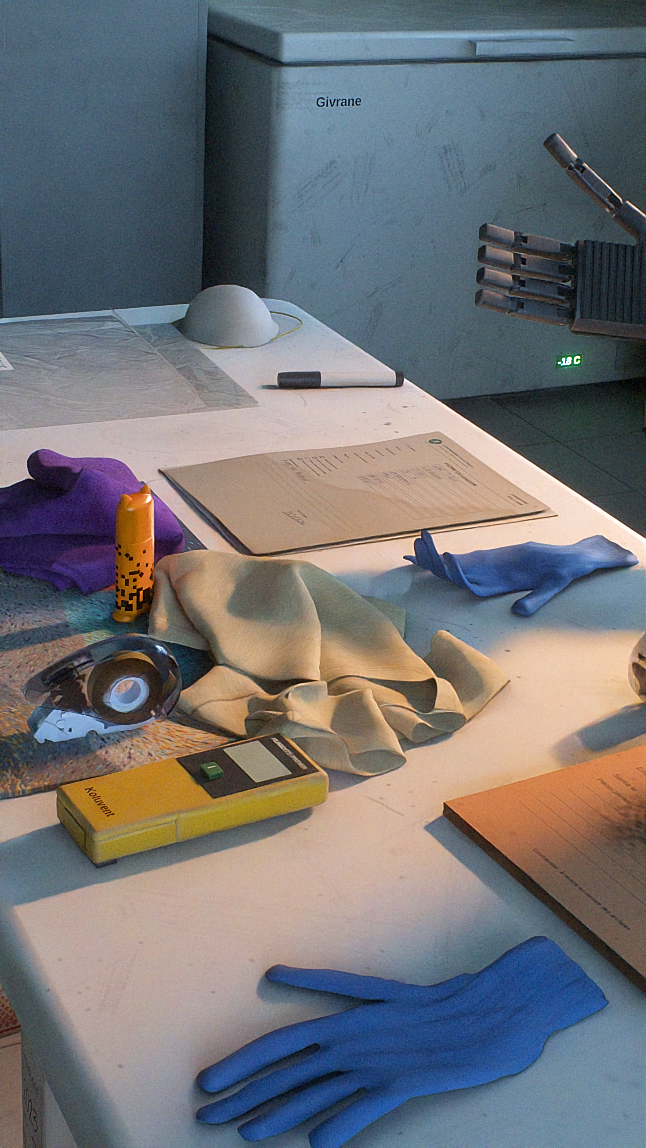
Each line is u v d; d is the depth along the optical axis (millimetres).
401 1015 963
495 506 1635
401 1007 970
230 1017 965
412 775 1203
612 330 1533
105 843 1078
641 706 1307
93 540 1447
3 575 1447
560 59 3842
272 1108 902
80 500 1430
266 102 3633
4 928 1031
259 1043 933
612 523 1621
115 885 1070
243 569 1397
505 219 3931
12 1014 2052
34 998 978
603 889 1074
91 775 1175
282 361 2003
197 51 3684
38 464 1569
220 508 1595
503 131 3841
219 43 3812
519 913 1065
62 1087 931
